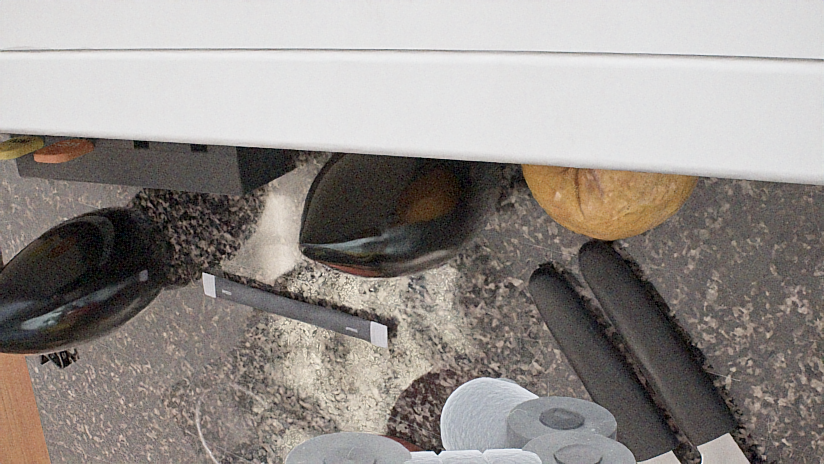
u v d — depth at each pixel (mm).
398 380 574
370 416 592
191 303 630
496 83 296
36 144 583
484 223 483
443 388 562
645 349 489
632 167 285
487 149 304
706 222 465
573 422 258
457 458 214
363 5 308
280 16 323
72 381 708
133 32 353
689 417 488
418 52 306
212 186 547
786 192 443
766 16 255
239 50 336
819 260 445
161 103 356
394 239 433
